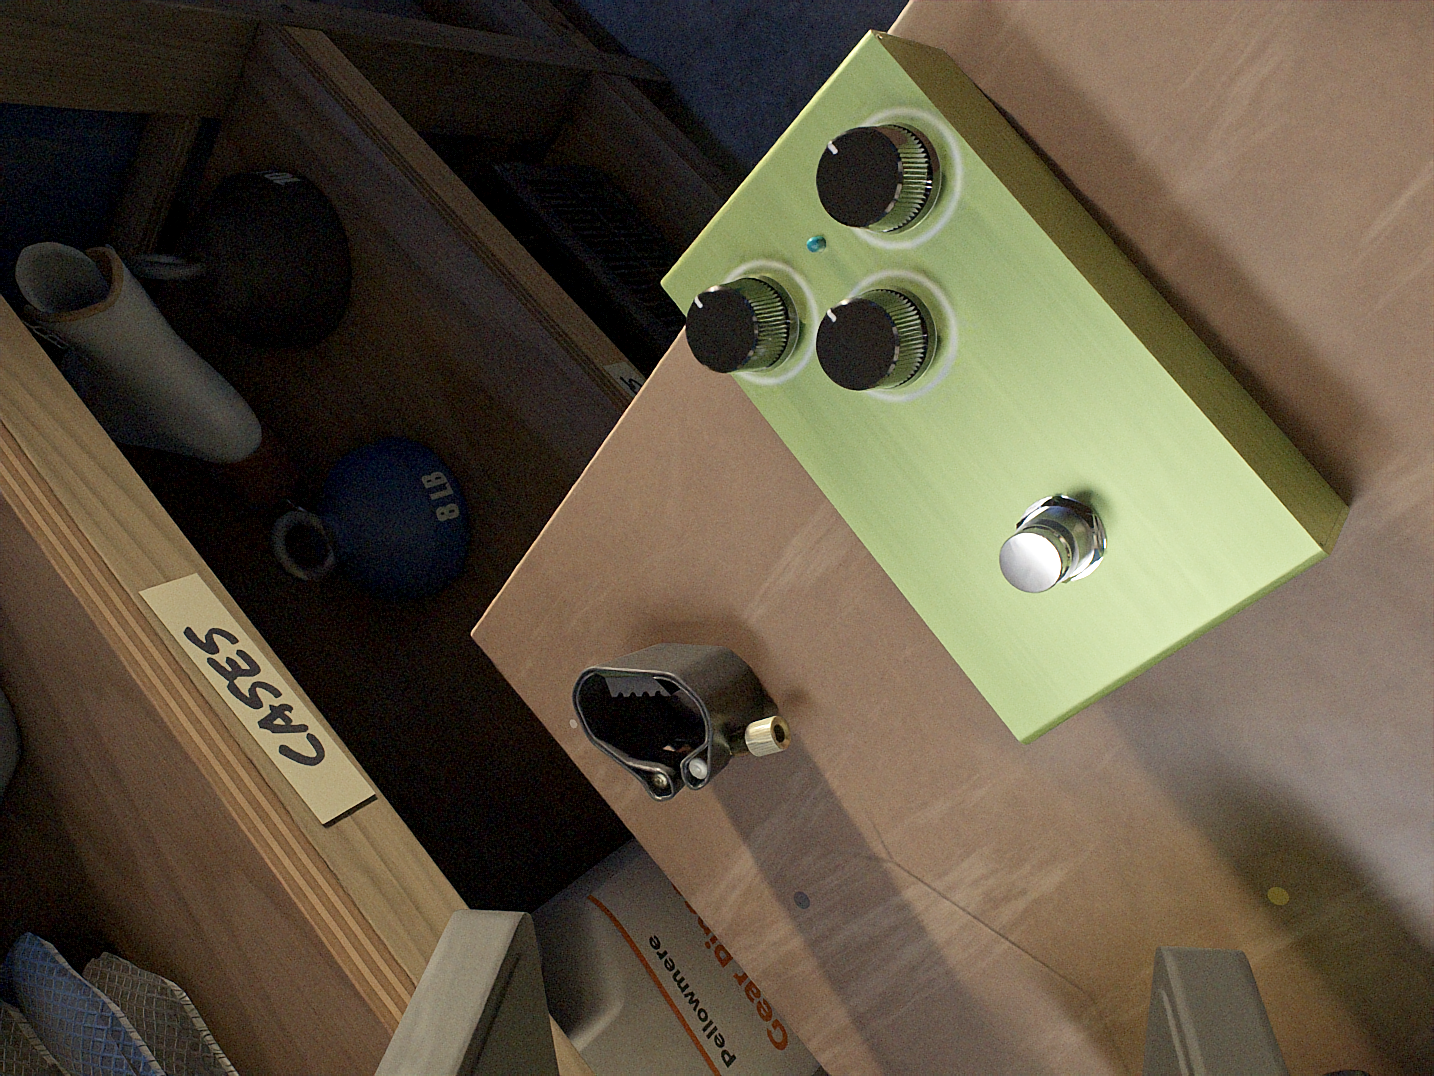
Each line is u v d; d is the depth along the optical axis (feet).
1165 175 0.750
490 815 2.976
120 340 2.505
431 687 2.991
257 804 1.403
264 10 2.832
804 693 0.986
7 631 1.580
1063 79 0.770
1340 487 0.735
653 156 3.786
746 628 1.004
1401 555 0.725
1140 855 0.859
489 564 2.783
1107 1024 0.903
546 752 2.818
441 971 0.204
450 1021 0.194
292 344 2.856
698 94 4.167
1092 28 0.754
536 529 2.677
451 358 2.702
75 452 1.618
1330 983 0.805
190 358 2.663
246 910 1.409
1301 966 0.813
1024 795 0.898
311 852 1.399
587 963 2.209
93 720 1.508
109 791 1.526
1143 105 0.748
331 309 2.805
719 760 0.954
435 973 0.204
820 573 0.952
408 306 2.739
